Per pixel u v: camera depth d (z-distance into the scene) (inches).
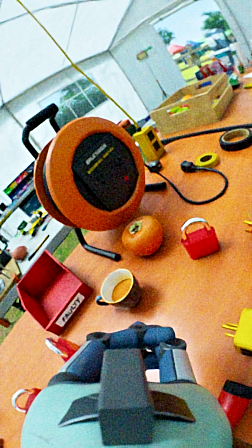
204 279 11.19
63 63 117.72
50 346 10.08
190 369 3.70
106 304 12.97
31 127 13.30
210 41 118.01
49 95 121.05
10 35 58.99
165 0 78.52
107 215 15.67
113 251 18.35
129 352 2.44
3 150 109.80
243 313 6.49
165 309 11.32
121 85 158.24
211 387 6.77
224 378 6.76
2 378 13.85
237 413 4.56
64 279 19.47
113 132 15.39
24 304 14.98
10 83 92.98
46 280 20.28
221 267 11.02
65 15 70.95
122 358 2.28
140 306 12.50
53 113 14.34
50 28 74.13
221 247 11.97
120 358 2.28
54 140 12.93
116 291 13.17
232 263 10.73
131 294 11.34
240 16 62.62
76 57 122.59
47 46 87.54
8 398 11.67
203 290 10.73
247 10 55.63
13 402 7.98
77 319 14.74
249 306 8.46
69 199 13.70
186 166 19.52
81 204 14.14
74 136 13.32
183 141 26.85
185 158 22.89
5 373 14.19
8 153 112.33
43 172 15.92
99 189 14.97
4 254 32.87
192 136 27.77
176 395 2.29
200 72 43.02
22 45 71.96
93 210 14.76
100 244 20.43
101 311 14.03
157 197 20.41
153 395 2.08
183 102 26.05
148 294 12.83
